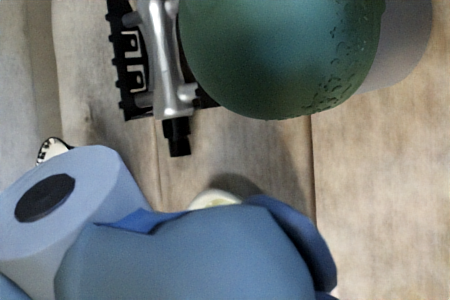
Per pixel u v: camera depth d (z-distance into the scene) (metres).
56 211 0.088
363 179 0.323
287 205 0.077
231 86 0.250
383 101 0.304
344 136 0.328
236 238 0.072
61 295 0.083
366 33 0.240
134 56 0.484
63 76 0.596
